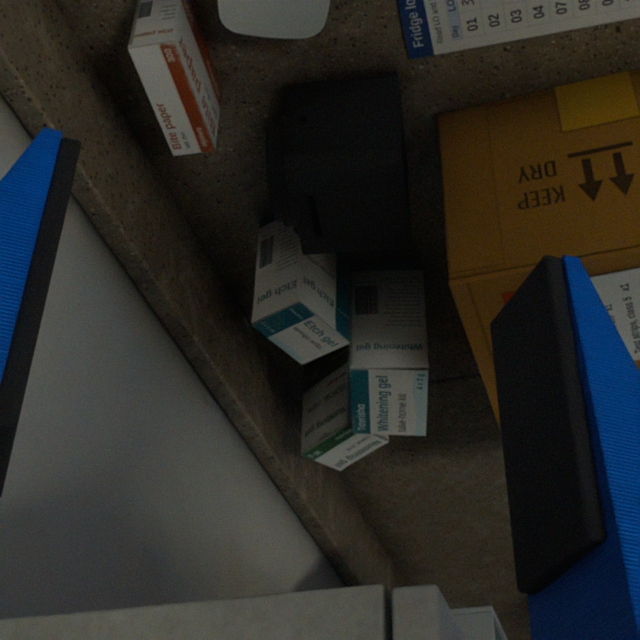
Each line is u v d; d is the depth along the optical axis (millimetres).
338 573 1148
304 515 1036
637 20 677
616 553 90
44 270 91
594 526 92
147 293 777
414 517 1219
